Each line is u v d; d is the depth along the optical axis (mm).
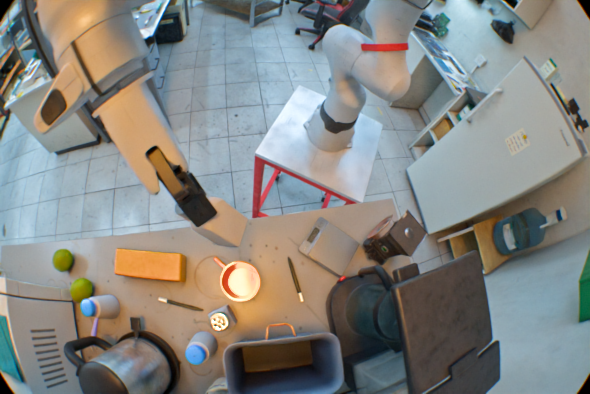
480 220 1676
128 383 230
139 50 148
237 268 514
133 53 142
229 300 495
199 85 1836
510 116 839
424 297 255
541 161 702
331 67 544
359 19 2860
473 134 1117
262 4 2337
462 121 1179
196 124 1681
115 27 118
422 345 231
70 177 1310
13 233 978
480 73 1395
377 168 1830
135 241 496
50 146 1197
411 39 1600
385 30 383
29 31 377
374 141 847
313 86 2055
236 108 1801
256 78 1972
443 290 263
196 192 235
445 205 1432
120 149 163
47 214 1156
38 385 126
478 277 281
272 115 1834
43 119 113
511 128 850
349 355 443
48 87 780
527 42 848
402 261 606
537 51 797
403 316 243
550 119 602
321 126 721
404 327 238
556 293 417
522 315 465
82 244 454
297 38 2355
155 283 471
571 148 513
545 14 550
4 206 1003
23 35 961
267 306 506
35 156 1267
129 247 487
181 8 1757
